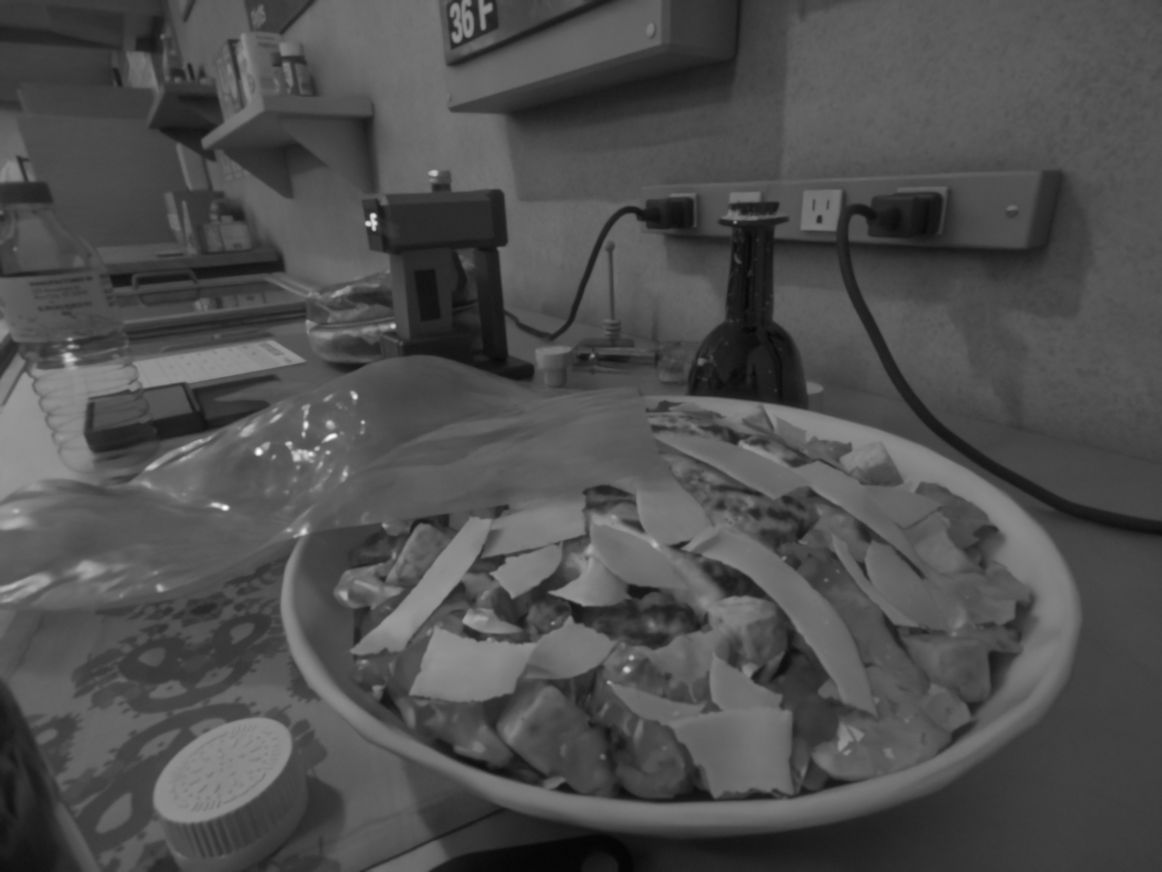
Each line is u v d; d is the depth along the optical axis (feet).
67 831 0.285
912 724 0.471
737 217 1.238
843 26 1.500
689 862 0.527
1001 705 0.494
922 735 0.462
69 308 1.219
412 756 0.437
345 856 0.540
